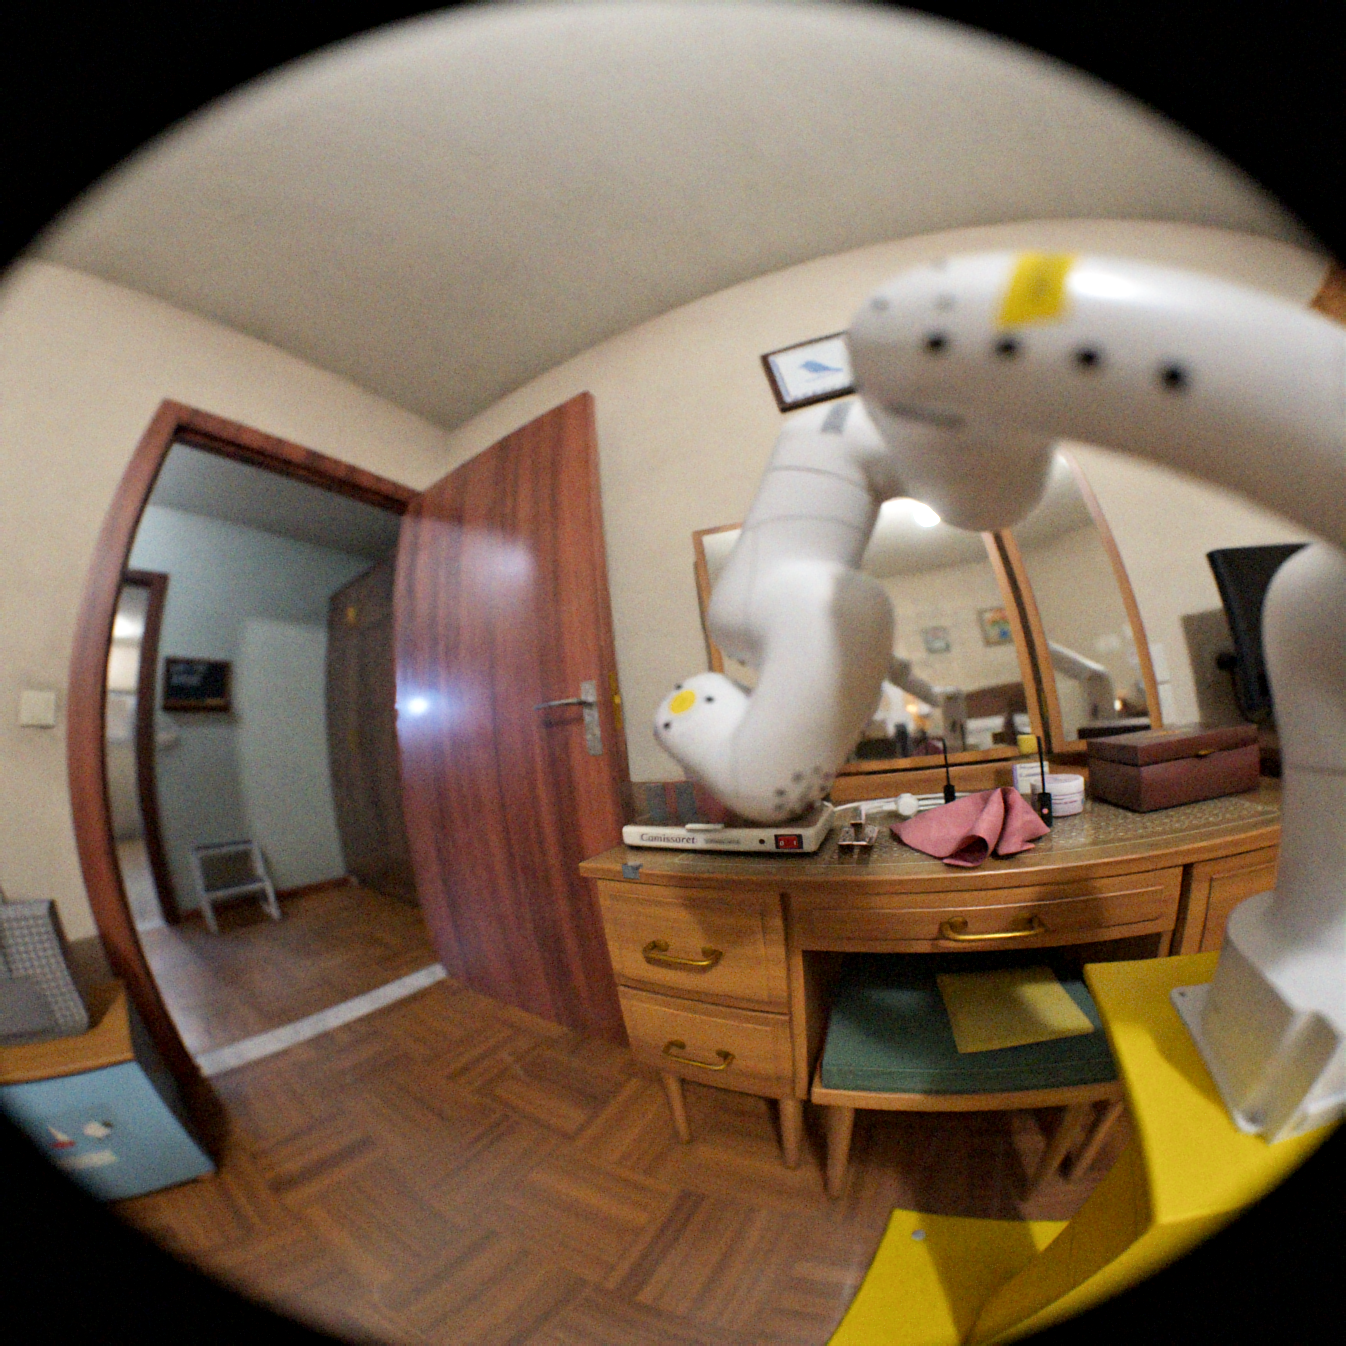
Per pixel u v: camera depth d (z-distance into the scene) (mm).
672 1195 361
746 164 502
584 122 350
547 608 952
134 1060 210
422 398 1292
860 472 201
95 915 393
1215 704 474
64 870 368
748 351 930
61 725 431
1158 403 51
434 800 1140
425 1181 338
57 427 324
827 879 397
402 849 1717
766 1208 317
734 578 238
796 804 223
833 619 189
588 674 884
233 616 1739
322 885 1917
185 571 1488
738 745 216
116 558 543
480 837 1035
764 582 219
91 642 501
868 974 533
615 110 322
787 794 216
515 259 771
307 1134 371
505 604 1024
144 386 495
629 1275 191
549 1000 915
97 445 438
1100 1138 206
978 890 333
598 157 465
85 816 443
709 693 258
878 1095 318
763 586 218
